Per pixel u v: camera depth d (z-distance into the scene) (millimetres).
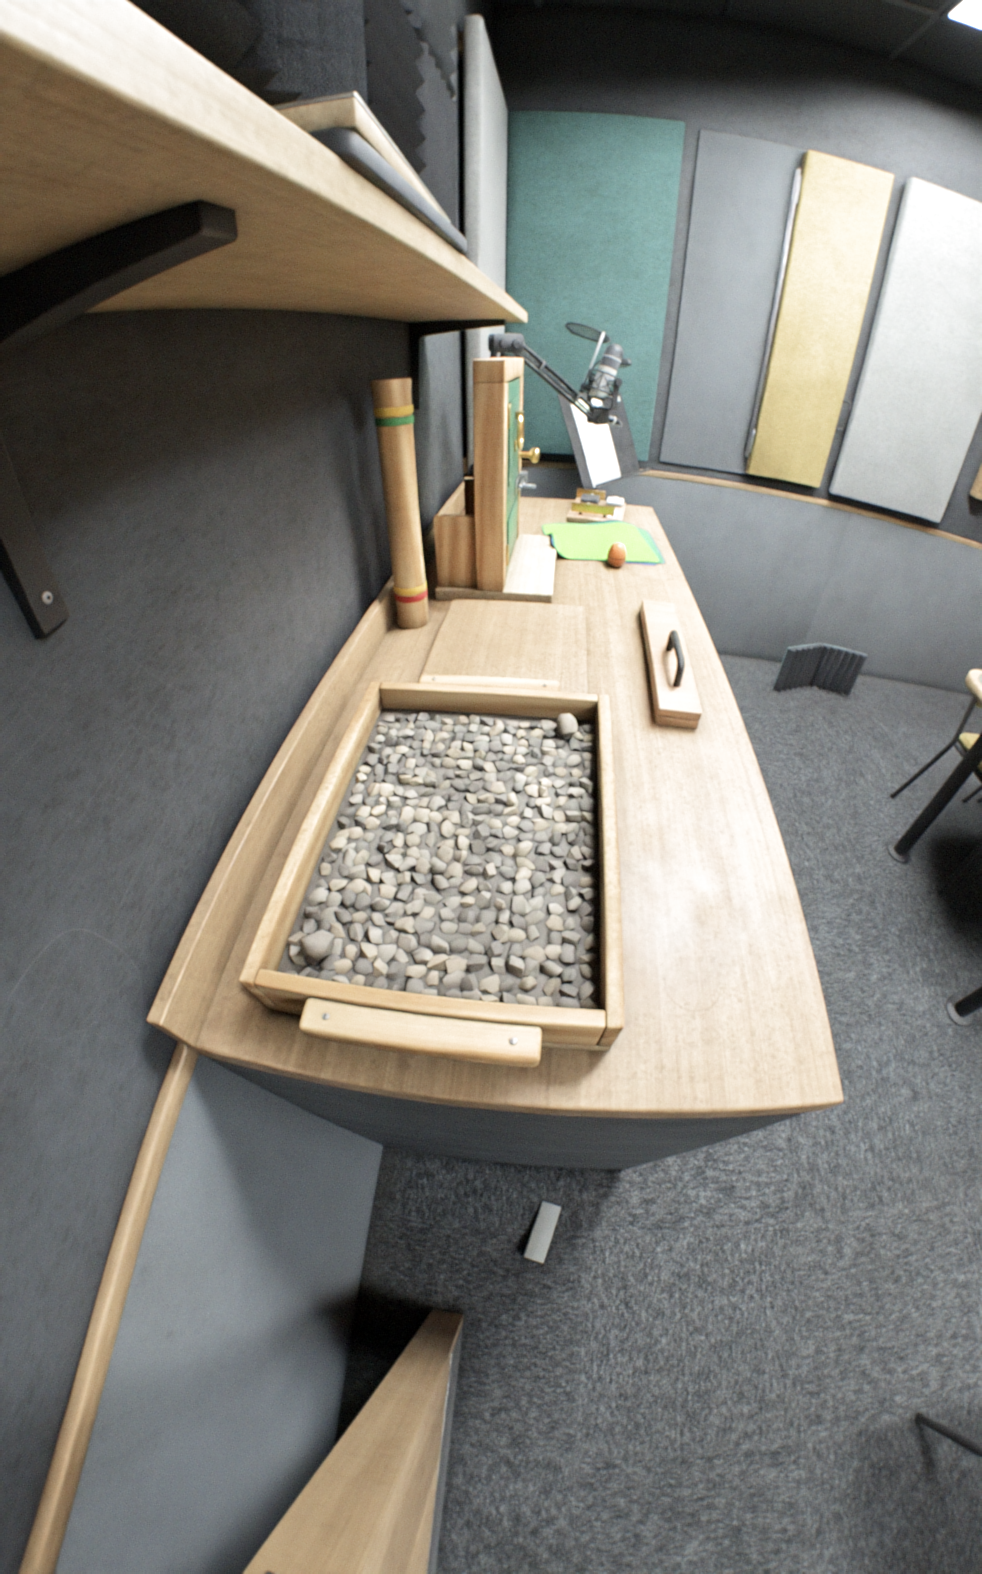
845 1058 1168
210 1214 384
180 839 402
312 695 652
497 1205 956
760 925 474
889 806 1821
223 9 135
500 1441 600
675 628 817
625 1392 669
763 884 508
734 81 788
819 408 1567
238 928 450
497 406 665
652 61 778
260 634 504
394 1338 741
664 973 441
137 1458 197
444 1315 751
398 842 490
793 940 462
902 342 1293
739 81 785
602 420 1197
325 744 637
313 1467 473
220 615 427
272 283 251
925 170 851
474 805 523
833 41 633
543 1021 349
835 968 1356
